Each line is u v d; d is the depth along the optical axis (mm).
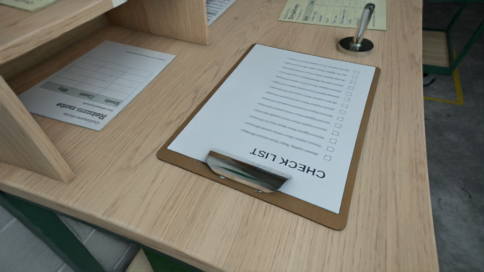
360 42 513
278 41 555
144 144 364
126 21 582
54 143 366
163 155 346
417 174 329
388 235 279
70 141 368
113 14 584
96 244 820
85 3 292
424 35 2136
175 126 387
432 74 1894
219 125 381
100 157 349
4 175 333
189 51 531
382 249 269
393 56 506
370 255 265
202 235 277
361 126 379
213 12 646
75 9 282
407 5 646
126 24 587
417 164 339
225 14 644
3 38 239
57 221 573
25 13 271
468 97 1888
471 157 1547
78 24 282
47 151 288
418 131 376
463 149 1586
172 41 557
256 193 306
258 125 381
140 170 334
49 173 318
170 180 323
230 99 422
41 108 410
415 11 624
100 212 297
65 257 634
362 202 303
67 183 323
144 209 298
